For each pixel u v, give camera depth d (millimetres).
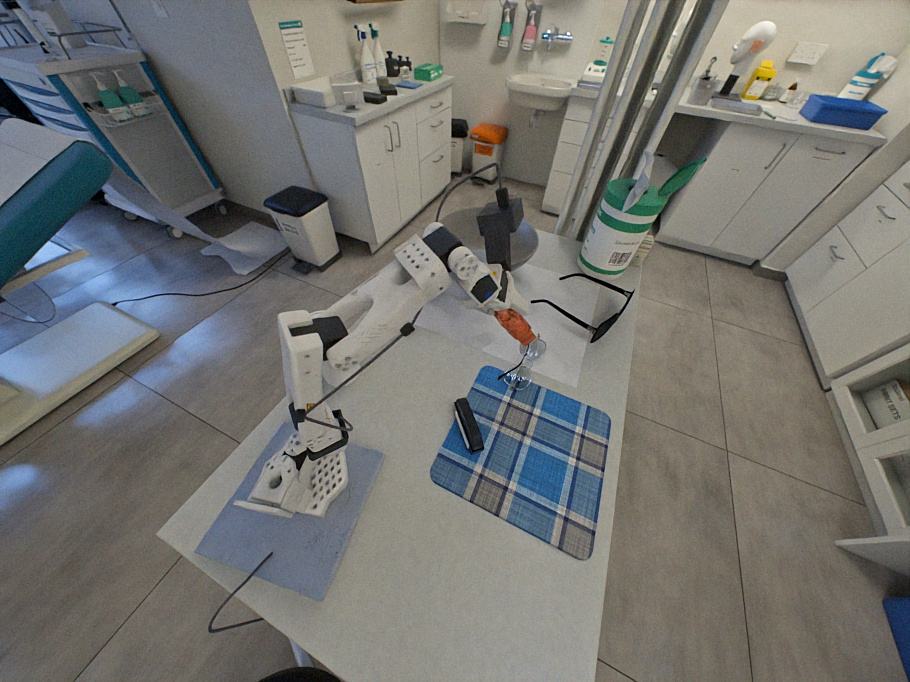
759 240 2091
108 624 928
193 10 1420
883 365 1329
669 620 993
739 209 2018
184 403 1394
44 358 1430
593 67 2000
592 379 527
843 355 1491
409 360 535
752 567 1094
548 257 749
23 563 1009
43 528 1072
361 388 496
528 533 377
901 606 995
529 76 2340
